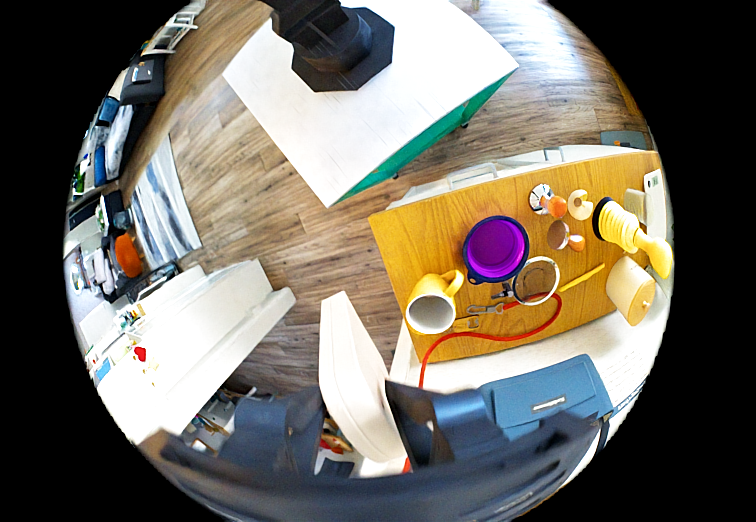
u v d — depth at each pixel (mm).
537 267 394
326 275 1537
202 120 1353
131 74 713
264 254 1618
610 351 306
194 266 1951
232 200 1528
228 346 1059
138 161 1757
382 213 466
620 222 252
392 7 278
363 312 1571
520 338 472
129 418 388
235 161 1408
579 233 363
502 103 909
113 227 2073
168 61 1184
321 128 411
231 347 1068
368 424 101
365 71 343
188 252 1889
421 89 342
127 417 377
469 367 527
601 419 147
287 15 182
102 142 1243
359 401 104
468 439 52
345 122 397
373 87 360
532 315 456
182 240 1860
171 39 936
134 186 1930
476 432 55
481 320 494
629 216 230
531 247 407
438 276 454
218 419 1992
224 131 1344
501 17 663
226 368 989
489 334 502
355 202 1309
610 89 551
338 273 1507
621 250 330
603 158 287
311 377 2040
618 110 593
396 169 990
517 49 741
